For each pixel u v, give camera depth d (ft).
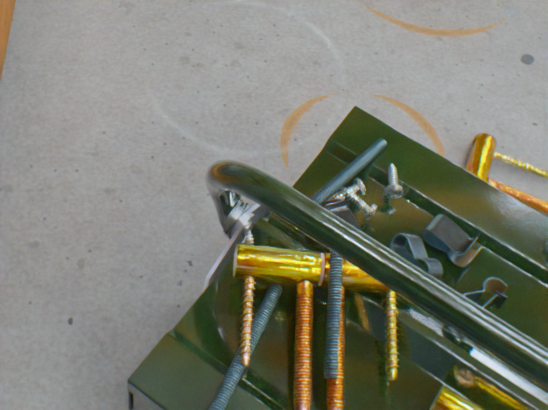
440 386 1.323
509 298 1.433
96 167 1.951
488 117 2.101
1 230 1.836
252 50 2.200
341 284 1.326
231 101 2.091
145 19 2.249
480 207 1.524
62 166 1.948
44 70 2.122
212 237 1.853
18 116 2.030
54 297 1.746
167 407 1.273
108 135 2.009
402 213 1.529
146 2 2.288
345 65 2.184
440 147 2.036
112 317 1.725
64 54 2.159
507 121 2.097
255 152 2.000
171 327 1.718
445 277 1.455
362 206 1.491
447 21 2.303
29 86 2.088
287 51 2.204
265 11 2.290
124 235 1.845
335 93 2.124
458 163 2.009
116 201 1.897
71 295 1.750
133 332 1.707
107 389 1.631
